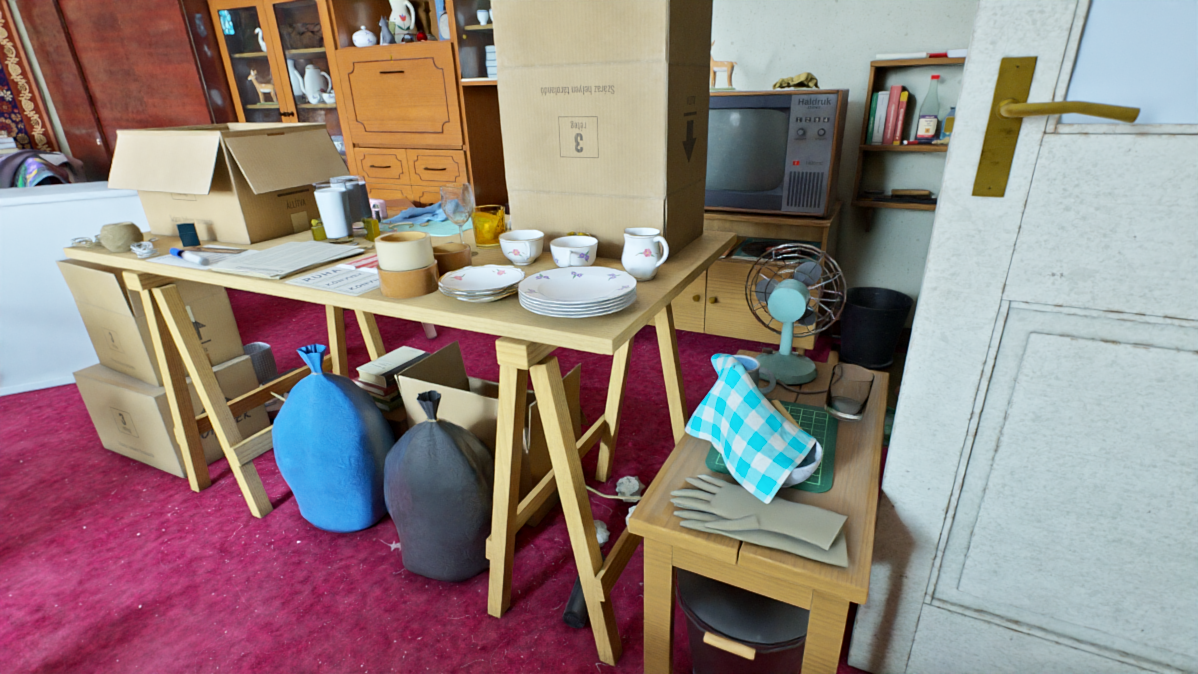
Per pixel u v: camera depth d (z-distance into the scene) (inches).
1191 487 32.02
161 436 70.39
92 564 59.24
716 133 86.48
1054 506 35.49
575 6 41.82
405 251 39.30
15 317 91.79
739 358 51.17
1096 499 34.32
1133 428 32.18
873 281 100.31
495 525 47.23
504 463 44.00
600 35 41.82
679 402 60.53
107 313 69.10
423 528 51.83
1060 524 35.72
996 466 36.10
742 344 104.79
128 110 134.98
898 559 41.16
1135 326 30.67
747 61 96.21
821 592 33.82
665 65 40.66
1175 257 28.59
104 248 56.17
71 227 90.96
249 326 119.40
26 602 54.95
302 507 61.50
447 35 103.72
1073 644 38.06
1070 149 28.81
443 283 38.73
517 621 51.55
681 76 43.26
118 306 66.87
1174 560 33.72
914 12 84.34
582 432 79.48
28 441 81.07
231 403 71.27
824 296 94.69
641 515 37.47
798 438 39.48
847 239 99.64
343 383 59.96
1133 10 26.57
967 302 33.27
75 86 139.27
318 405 57.38
